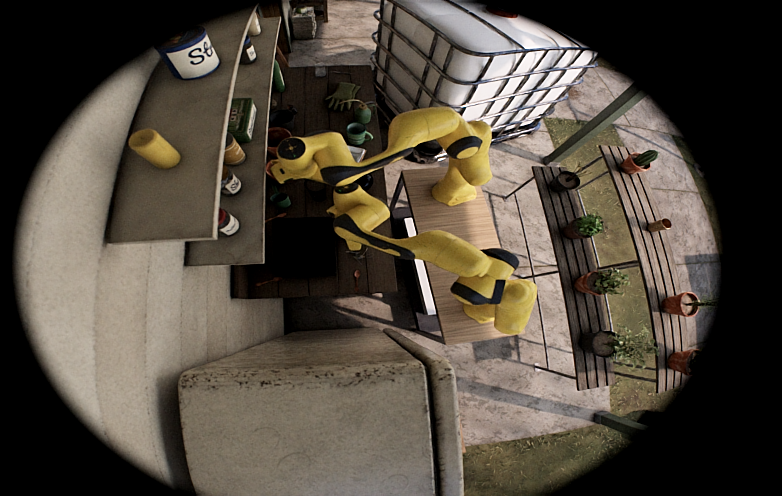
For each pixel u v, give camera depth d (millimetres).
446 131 794
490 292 793
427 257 780
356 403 632
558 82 1755
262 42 1059
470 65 1367
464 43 1308
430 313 1858
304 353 912
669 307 1331
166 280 731
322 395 633
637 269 2243
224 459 587
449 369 670
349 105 1476
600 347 1518
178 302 769
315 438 609
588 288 1582
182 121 596
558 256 1767
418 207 1489
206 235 536
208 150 580
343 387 639
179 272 787
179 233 535
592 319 1680
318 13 2712
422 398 640
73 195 450
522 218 2158
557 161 2365
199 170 568
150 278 674
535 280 2044
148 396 604
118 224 535
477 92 1602
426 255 775
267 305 1618
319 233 1288
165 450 603
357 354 845
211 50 587
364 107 1371
